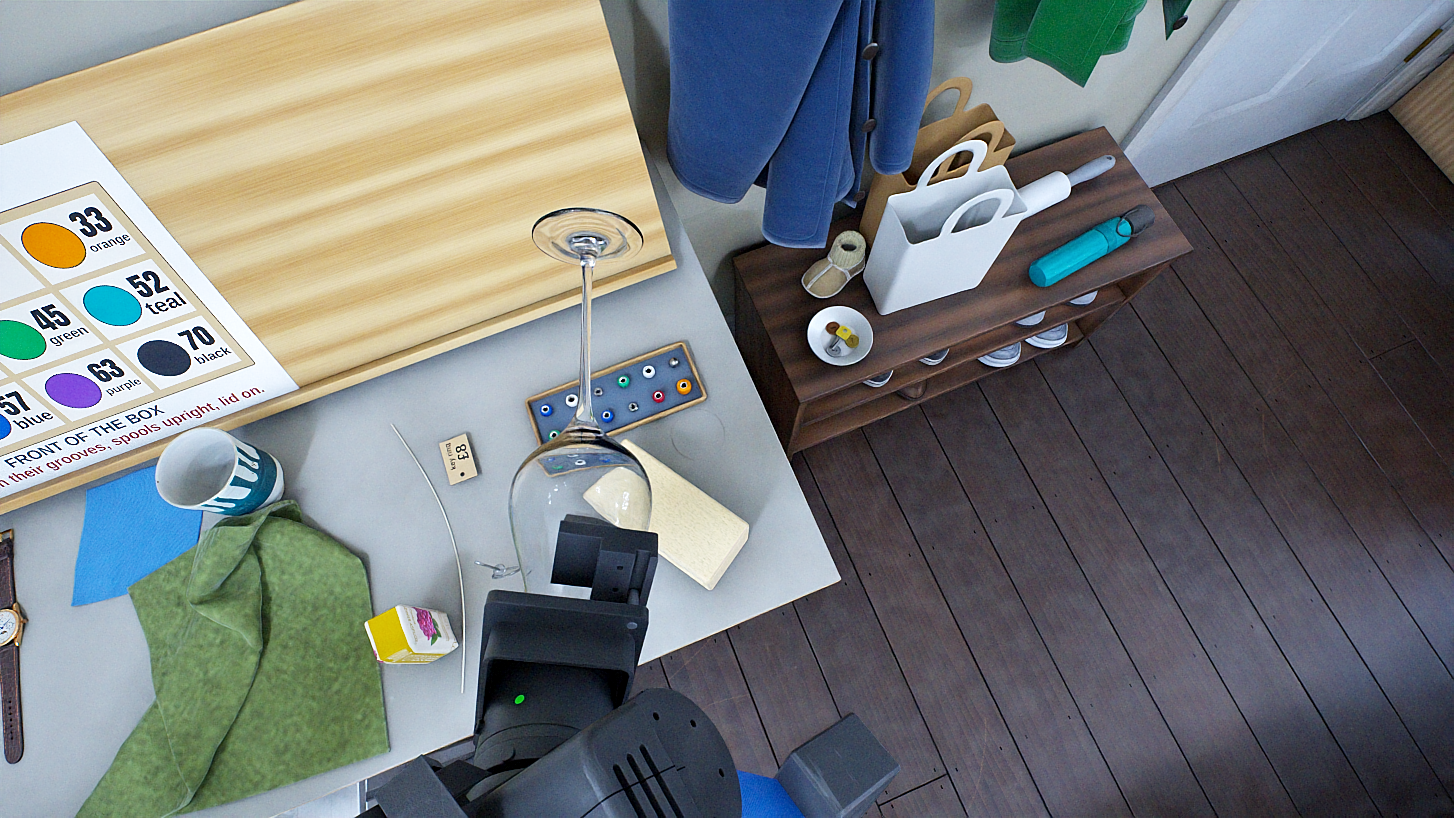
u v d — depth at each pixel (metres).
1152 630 1.394
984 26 0.947
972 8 0.906
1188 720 1.338
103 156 0.561
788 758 0.295
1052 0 0.764
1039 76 1.105
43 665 0.678
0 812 0.635
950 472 1.508
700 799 0.223
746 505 0.722
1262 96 1.519
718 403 0.759
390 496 0.730
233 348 0.697
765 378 1.355
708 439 0.746
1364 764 1.306
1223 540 1.450
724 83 0.681
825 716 1.352
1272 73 1.443
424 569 0.705
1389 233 1.690
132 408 0.701
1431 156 1.757
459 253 0.714
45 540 0.720
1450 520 1.456
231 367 0.708
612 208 0.738
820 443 1.534
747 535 0.677
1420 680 1.353
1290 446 1.515
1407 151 1.769
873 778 0.296
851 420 1.487
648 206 0.750
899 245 0.996
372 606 0.692
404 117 0.618
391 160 0.637
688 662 1.388
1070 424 1.539
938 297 1.168
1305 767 1.307
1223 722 1.335
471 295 0.747
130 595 0.696
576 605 0.294
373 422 0.758
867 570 1.442
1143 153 1.528
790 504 0.721
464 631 0.683
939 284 1.117
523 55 0.618
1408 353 1.584
